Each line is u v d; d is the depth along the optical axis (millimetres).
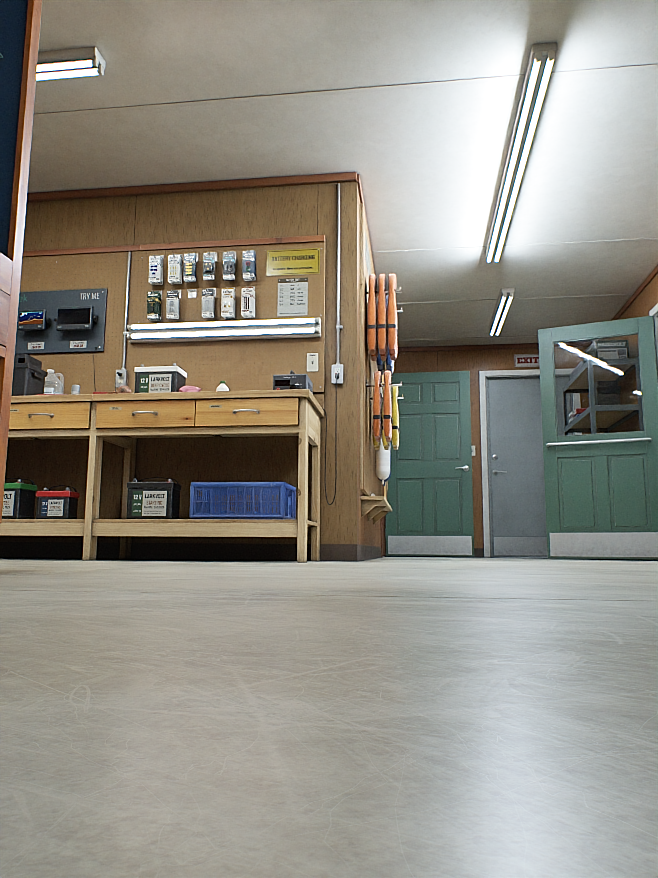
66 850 147
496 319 7079
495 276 6179
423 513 7737
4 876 135
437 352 8284
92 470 3838
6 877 135
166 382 4059
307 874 137
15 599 866
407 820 165
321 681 340
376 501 4482
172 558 4282
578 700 301
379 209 4984
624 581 1562
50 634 517
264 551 4213
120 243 4665
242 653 430
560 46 3364
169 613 694
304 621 626
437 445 7819
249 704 288
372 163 4393
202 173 4525
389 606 803
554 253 5694
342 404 4291
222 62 3493
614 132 4049
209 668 374
